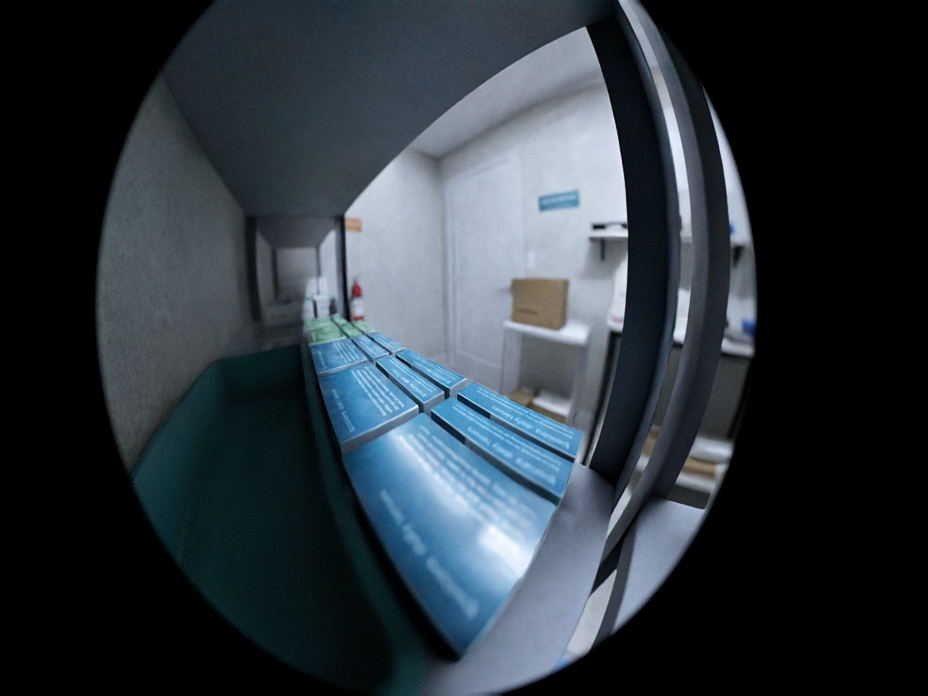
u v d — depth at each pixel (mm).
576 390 963
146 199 86
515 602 60
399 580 67
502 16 100
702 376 60
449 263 2392
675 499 393
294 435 200
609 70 82
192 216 208
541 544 91
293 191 443
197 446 117
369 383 237
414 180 2129
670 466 72
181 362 165
